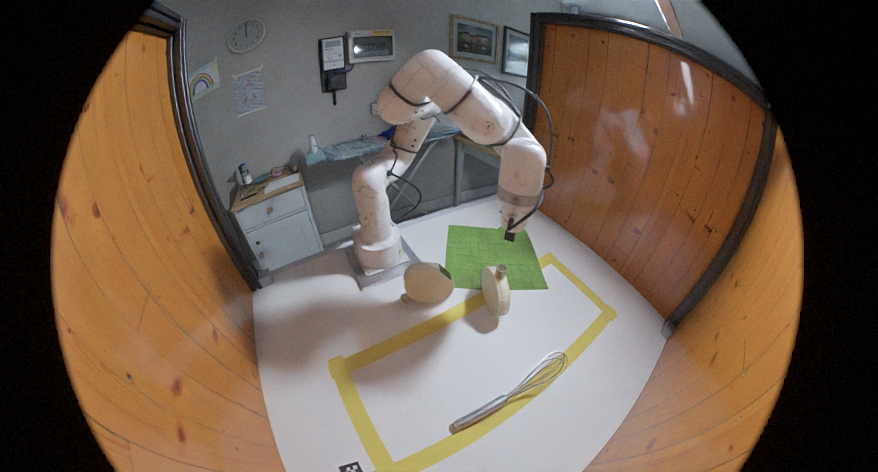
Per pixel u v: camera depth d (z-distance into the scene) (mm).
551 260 702
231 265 495
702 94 170
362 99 1394
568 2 1114
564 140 676
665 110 309
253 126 1110
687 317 381
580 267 679
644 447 172
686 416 132
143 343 117
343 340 511
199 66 591
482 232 797
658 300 520
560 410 379
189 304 255
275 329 517
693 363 212
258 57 820
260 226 1218
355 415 388
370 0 872
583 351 473
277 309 562
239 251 506
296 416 370
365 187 503
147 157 157
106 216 75
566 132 654
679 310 421
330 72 1126
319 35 927
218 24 463
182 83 187
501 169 362
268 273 608
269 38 767
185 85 200
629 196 539
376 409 401
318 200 1724
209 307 323
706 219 309
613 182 575
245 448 217
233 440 203
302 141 1375
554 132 697
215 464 130
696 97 194
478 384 441
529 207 373
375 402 412
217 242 437
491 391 428
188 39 384
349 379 444
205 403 192
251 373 388
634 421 276
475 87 296
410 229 808
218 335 321
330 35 962
